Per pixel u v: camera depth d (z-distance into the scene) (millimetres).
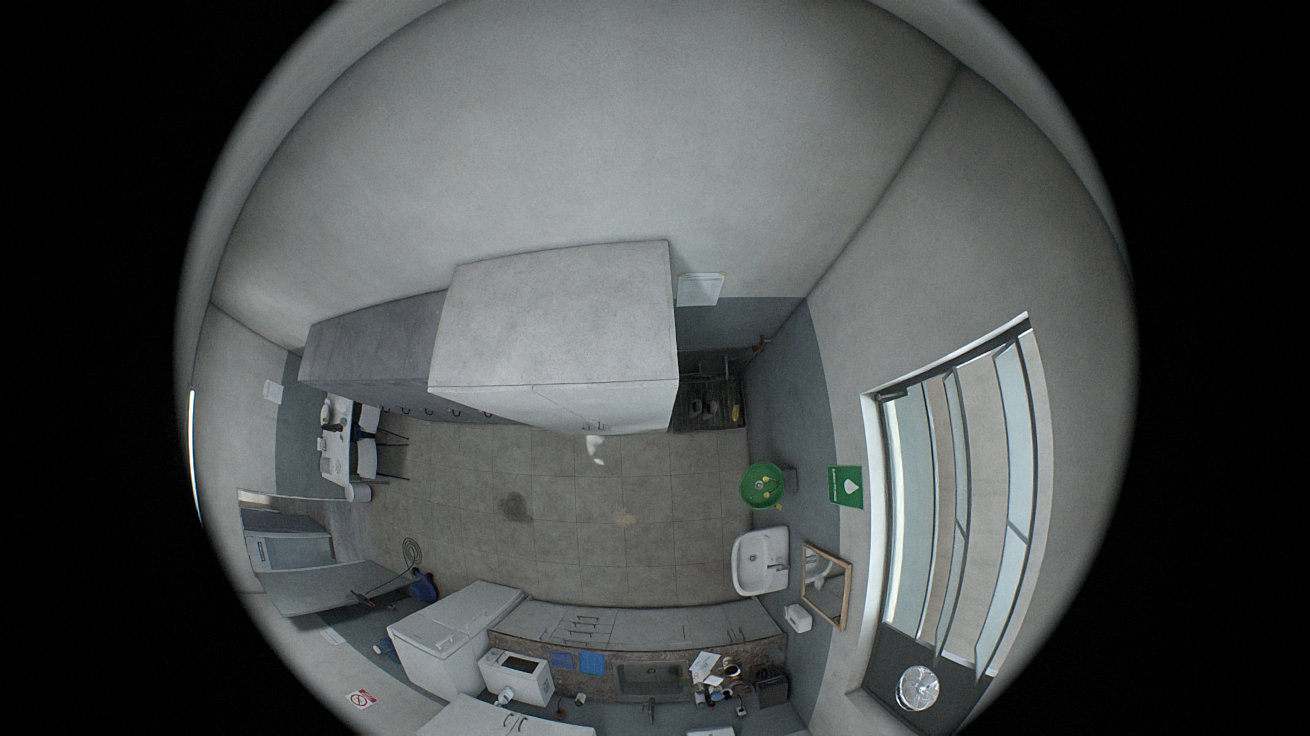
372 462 2009
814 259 1143
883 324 870
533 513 2451
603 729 784
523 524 2409
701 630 1613
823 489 1282
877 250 843
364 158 429
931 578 522
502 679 958
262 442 909
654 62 420
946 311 563
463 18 203
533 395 929
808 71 396
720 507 2470
